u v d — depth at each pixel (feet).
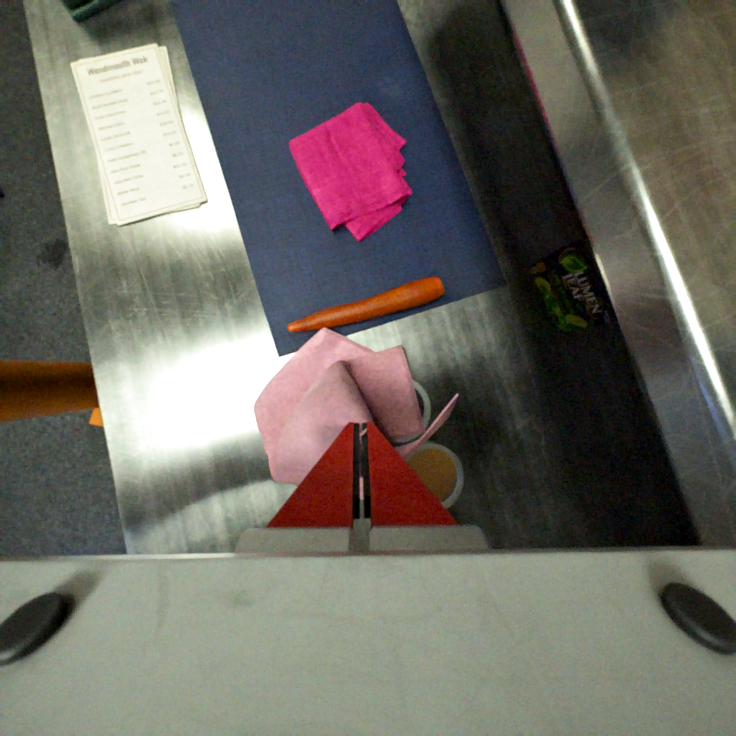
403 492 0.240
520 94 1.119
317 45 1.084
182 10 1.069
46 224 3.755
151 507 0.883
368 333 0.981
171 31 1.064
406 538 0.196
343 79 1.075
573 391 0.999
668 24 0.321
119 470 0.889
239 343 0.953
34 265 3.689
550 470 0.965
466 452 0.955
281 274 0.980
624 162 0.305
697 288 0.287
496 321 1.012
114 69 1.025
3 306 3.612
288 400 0.931
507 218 1.058
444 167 1.059
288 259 0.987
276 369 0.950
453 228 1.034
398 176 0.976
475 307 1.013
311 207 1.012
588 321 0.881
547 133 1.101
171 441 0.907
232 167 1.012
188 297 0.960
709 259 0.292
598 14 0.317
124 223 0.968
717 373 0.280
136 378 0.922
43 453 3.453
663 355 0.316
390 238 1.016
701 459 0.306
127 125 1.005
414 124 1.071
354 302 0.928
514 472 0.957
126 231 0.972
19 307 3.622
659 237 0.294
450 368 0.984
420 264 1.012
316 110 1.055
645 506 0.969
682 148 0.304
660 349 0.317
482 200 1.060
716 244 0.294
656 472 0.984
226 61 1.056
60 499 3.409
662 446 0.991
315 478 0.256
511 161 1.084
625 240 0.322
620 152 0.306
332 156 0.965
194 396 0.926
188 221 0.988
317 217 1.009
